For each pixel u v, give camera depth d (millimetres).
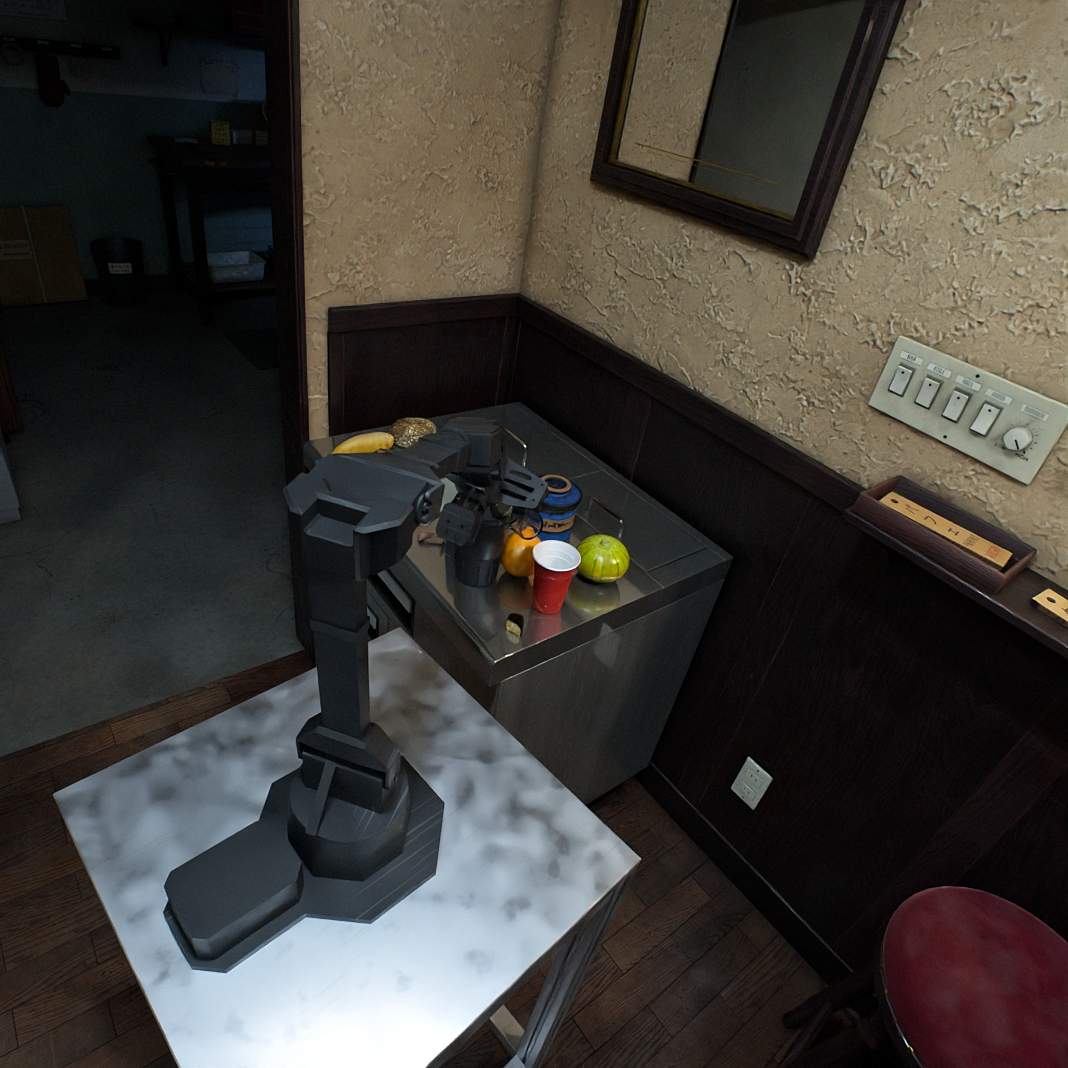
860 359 1104
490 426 766
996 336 939
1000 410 952
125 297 3987
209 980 622
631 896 1603
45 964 1293
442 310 1621
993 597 900
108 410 3021
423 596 1199
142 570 2234
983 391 964
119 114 3706
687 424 1422
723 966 1499
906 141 962
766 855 1557
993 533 994
